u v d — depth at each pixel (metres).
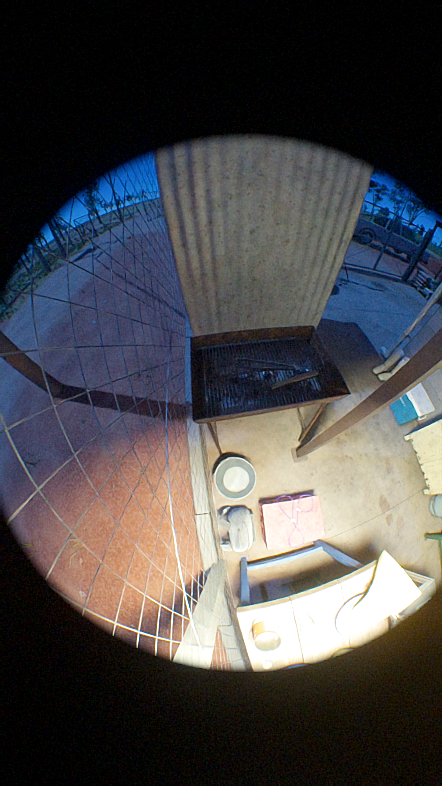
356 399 1.765
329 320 2.396
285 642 0.361
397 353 1.652
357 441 1.545
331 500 1.300
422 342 1.436
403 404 1.530
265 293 1.098
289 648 0.342
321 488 1.350
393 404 1.676
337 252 0.859
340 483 1.365
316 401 0.837
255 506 1.284
